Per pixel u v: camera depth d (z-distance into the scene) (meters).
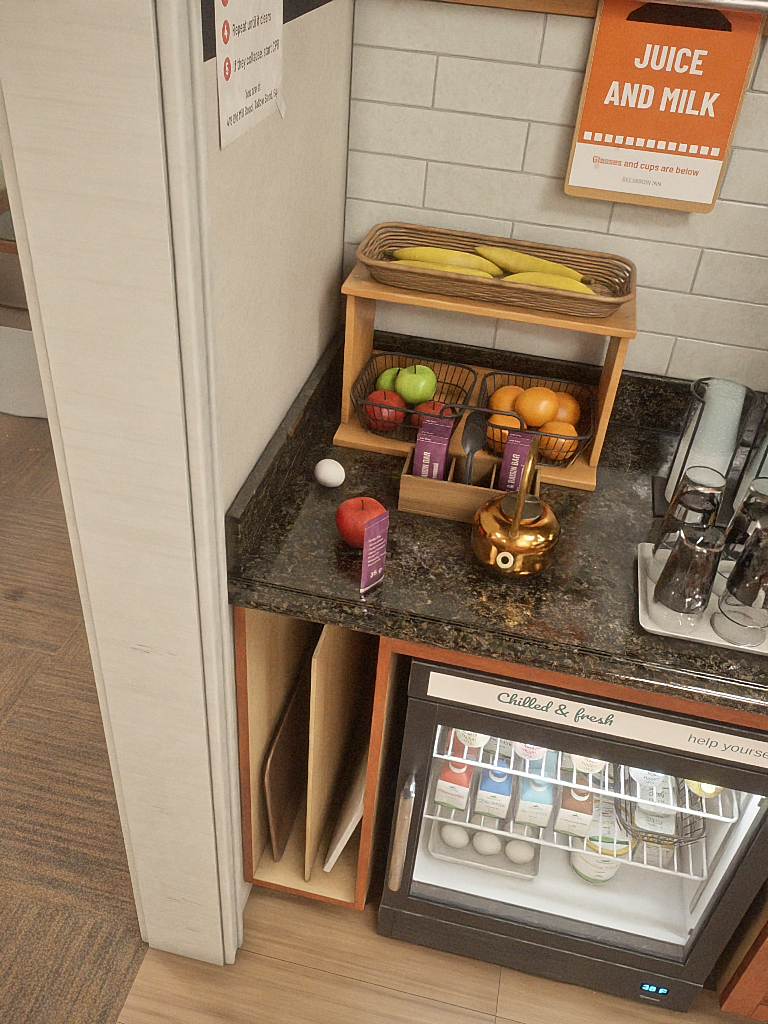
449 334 1.617
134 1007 1.630
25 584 2.501
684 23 1.242
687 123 1.304
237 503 1.195
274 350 1.270
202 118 0.821
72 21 0.753
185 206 0.834
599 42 1.277
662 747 1.277
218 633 1.205
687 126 1.306
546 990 1.705
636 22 1.255
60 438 1.031
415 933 1.709
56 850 1.866
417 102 1.401
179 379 0.942
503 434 1.456
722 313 1.488
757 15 1.222
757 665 1.159
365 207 1.516
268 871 1.734
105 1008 1.625
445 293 1.369
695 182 1.340
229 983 1.675
